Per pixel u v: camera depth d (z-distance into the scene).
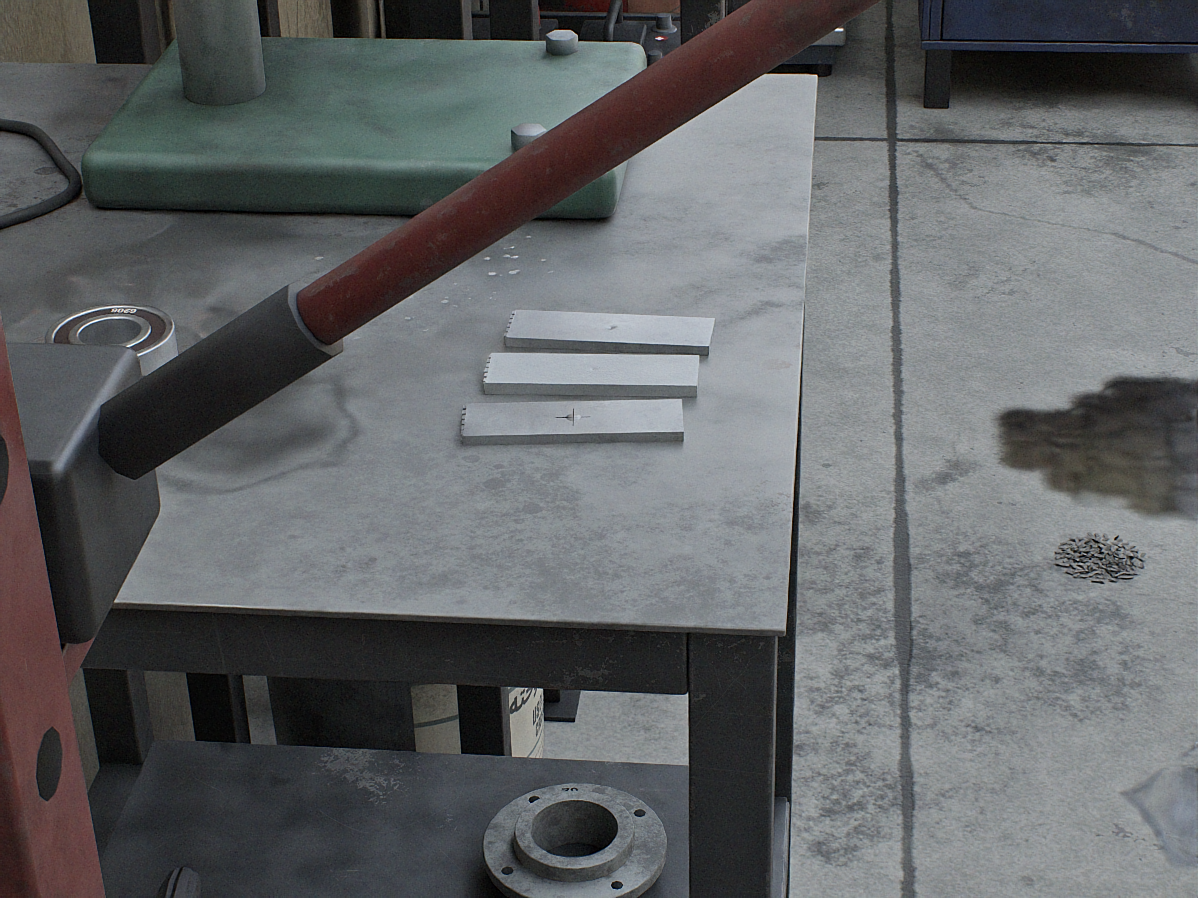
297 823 1.618
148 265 1.168
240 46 1.257
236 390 0.645
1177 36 3.343
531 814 1.559
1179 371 2.698
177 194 1.216
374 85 1.291
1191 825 1.969
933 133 3.371
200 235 1.199
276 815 1.627
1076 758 2.056
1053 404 2.635
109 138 1.231
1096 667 2.178
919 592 2.299
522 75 1.299
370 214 1.218
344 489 0.965
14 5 1.573
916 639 2.227
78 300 1.134
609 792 1.596
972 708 2.126
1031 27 3.361
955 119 3.417
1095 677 2.164
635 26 2.587
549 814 1.571
